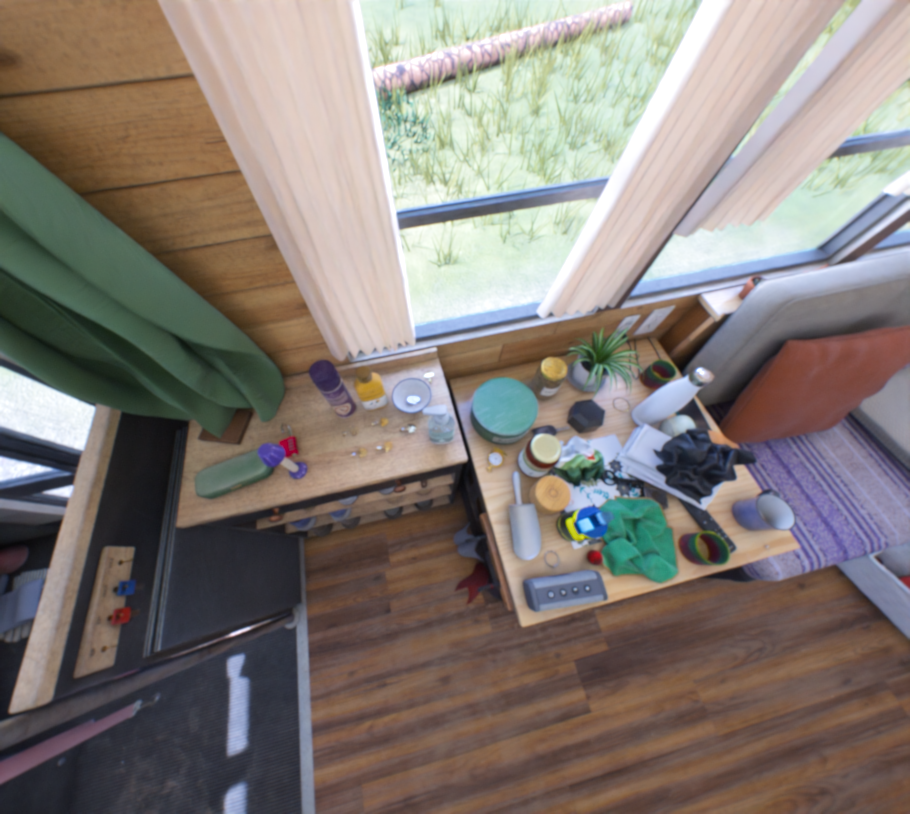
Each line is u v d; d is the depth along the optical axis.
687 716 1.096
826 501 0.972
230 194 0.436
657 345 1.078
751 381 0.916
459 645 1.198
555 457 0.746
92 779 1.054
